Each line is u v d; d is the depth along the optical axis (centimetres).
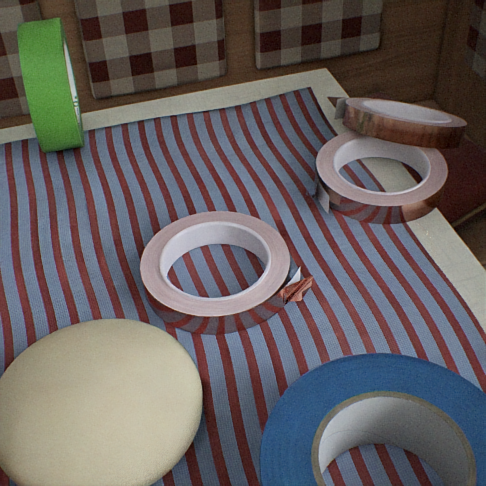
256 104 70.7
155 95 115.5
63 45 60.4
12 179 63.3
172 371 42.5
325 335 48.5
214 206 59.3
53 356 42.7
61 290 52.8
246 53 115.2
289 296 50.1
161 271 50.7
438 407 38.2
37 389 41.0
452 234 55.6
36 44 58.4
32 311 51.3
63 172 63.7
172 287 49.4
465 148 106.5
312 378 40.0
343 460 41.5
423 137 58.5
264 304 48.4
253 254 54.8
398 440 41.4
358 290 51.5
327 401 38.8
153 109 71.2
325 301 50.9
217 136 66.9
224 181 61.8
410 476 40.5
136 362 42.1
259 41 112.2
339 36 115.5
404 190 56.3
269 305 48.8
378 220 56.3
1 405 41.3
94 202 60.4
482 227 105.1
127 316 50.6
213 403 44.8
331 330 48.8
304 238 55.9
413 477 40.4
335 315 49.8
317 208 58.5
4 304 52.0
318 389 39.4
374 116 59.3
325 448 39.2
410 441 40.9
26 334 49.7
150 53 108.1
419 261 53.4
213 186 61.3
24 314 51.1
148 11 103.7
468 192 101.0
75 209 59.8
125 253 55.5
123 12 102.7
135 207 59.6
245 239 54.4
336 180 57.9
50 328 50.0
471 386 39.1
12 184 62.7
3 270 54.6
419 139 58.6
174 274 53.5
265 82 74.2
